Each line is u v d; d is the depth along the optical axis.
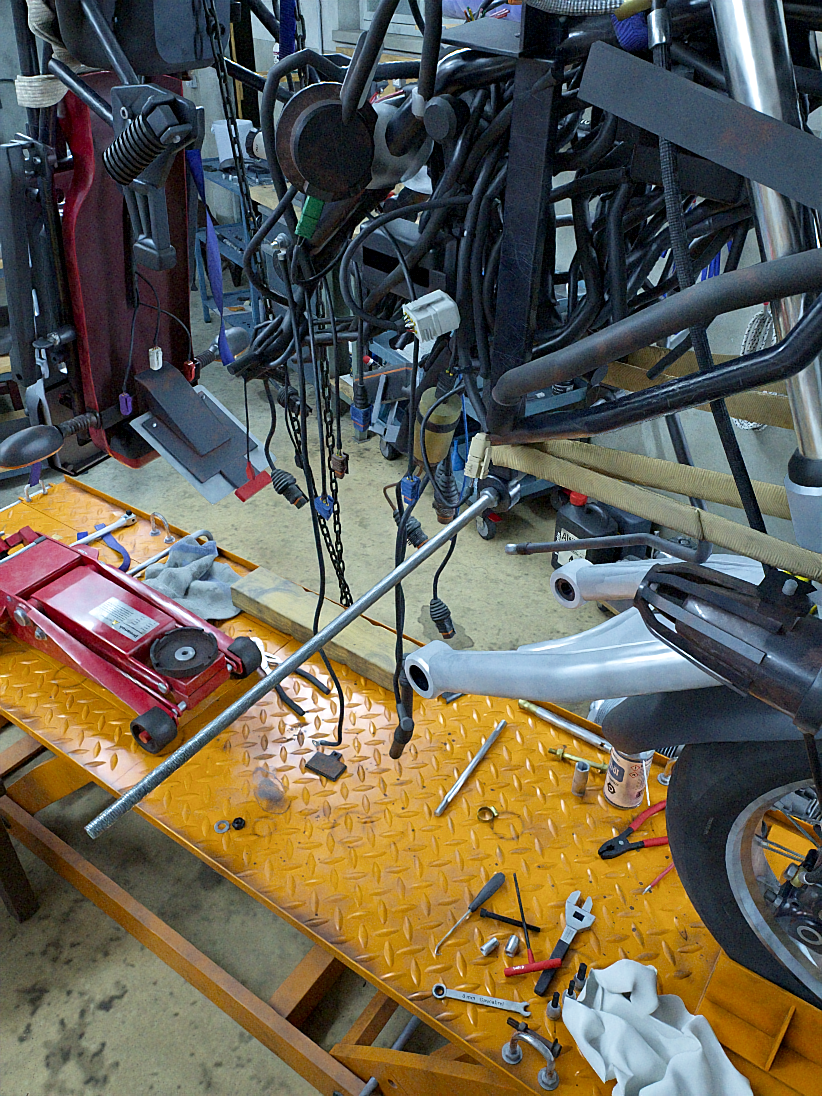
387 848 1.321
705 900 1.032
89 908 1.825
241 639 1.617
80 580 1.650
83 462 1.585
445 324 0.657
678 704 0.894
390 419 1.062
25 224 1.170
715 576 0.586
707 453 2.552
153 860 1.923
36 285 1.327
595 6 0.529
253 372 0.914
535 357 0.767
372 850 1.318
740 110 0.425
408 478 0.829
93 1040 1.601
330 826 1.352
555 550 1.200
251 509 3.161
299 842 1.329
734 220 0.632
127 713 1.556
